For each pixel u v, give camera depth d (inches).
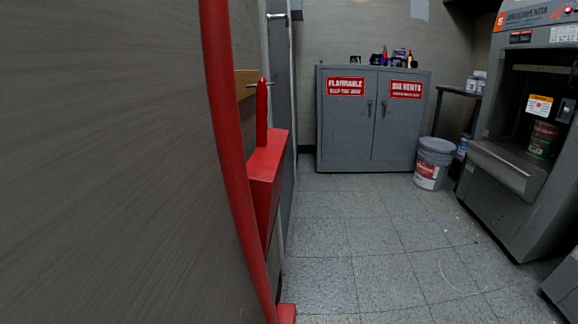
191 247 7.22
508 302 20.66
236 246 12.33
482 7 46.41
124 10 3.52
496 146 33.36
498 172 28.90
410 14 56.67
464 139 49.75
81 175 3.00
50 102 2.27
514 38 24.52
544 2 17.15
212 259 8.91
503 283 23.89
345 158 64.86
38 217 2.06
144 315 4.15
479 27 51.14
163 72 5.53
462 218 41.63
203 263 8.02
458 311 22.33
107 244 3.50
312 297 29.30
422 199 51.05
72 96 2.69
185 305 6.18
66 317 2.15
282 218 35.35
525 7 20.85
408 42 61.43
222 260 10.04
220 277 9.56
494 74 31.64
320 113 59.27
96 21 2.87
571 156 16.93
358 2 57.42
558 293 16.02
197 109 7.92
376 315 25.05
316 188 60.21
